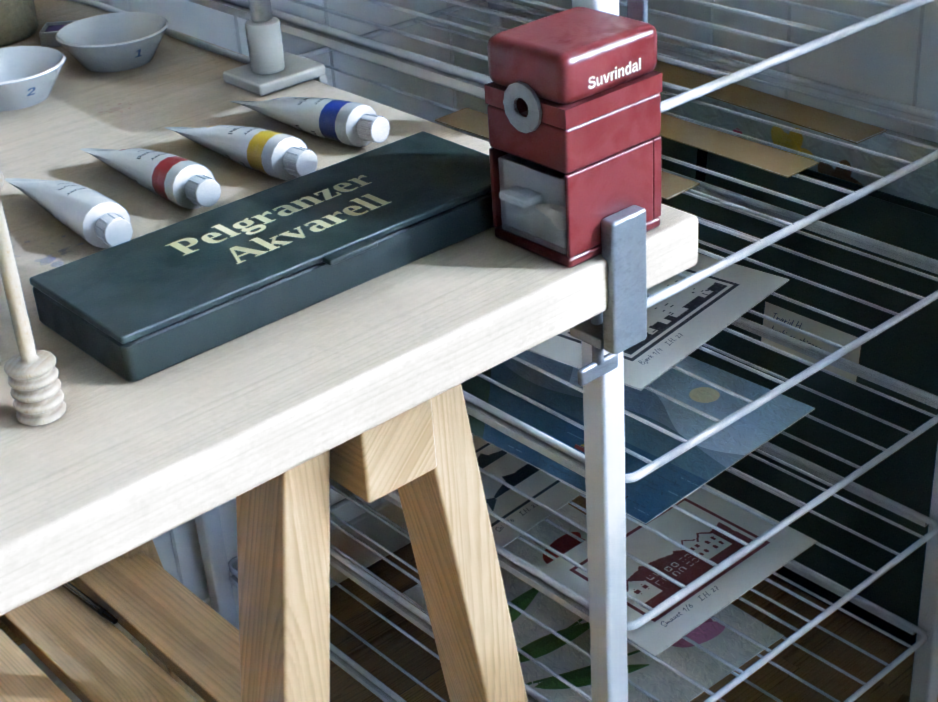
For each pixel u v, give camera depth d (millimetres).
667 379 1328
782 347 1560
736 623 1416
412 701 1526
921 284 1409
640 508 1162
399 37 1503
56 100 962
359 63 1480
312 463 709
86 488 570
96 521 563
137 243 705
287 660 743
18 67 990
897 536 1515
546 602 1460
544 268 709
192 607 1257
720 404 1287
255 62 955
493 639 850
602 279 716
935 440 1447
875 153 1114
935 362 1422
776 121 1556
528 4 1607
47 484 574
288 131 888
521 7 1492
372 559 1723
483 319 670
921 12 1401
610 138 693
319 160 845
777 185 1506
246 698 783
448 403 759
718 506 1370
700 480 1190
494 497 1404
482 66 1592
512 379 1345
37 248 764
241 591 758
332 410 625
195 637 1223
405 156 780
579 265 710
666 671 1364
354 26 1461
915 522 1352
